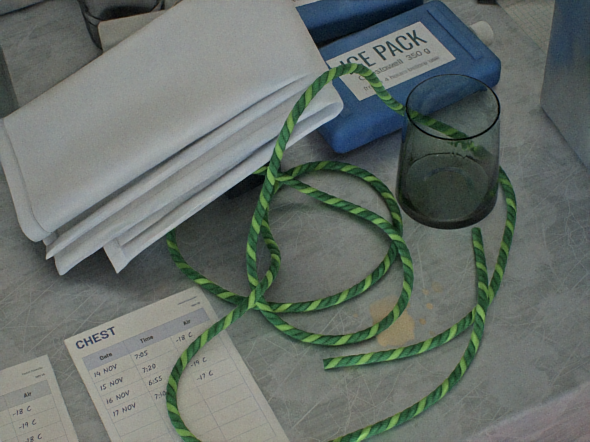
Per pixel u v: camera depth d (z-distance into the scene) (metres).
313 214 0.937
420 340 0.864
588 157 0.941
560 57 0.933
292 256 0.913
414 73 0.980
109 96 0.888
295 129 0.845
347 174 0.959
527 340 0.860
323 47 1.004
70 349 0.871
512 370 0.846
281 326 0.867
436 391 0.830
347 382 0.846
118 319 0.885
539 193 0.939
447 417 0.826
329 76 0.825
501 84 1.011
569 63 0.923
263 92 0.837
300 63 0.835
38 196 0.886
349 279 0.898
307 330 0.873
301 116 0.829
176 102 0.861
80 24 1.078
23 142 0.905
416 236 0.920
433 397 0.828
